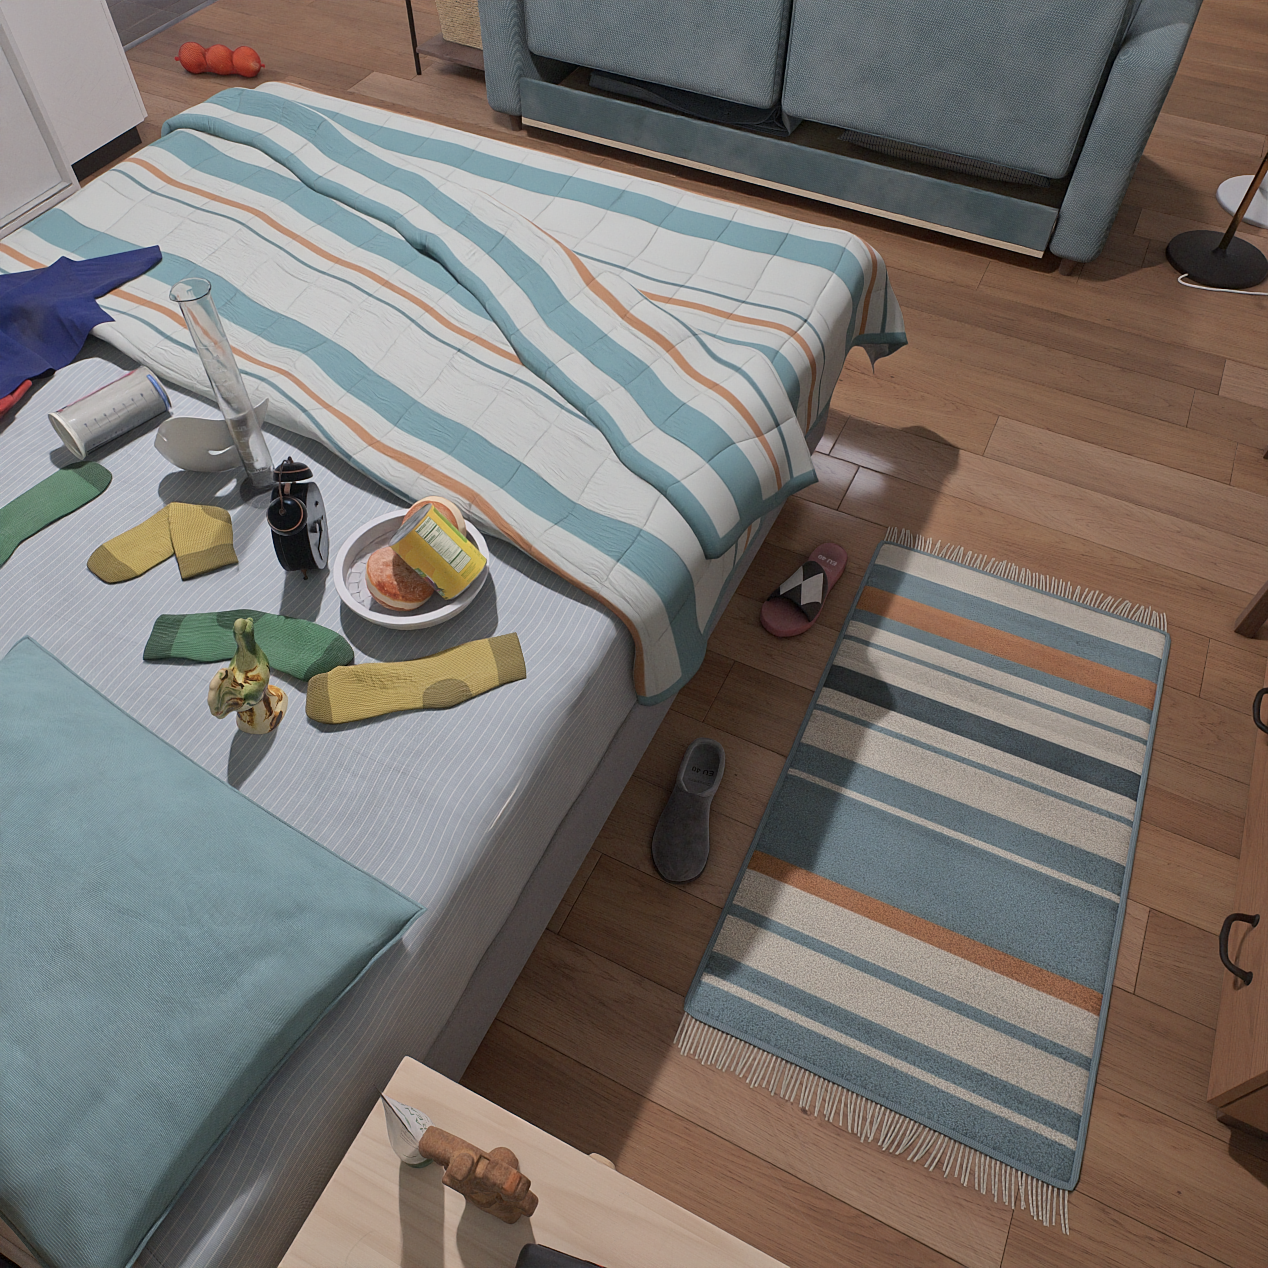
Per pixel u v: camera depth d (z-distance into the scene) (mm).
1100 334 2644
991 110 2549
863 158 3012
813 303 1741
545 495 1435
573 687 1279
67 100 2903
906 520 2231
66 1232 843
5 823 1018
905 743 1875
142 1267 889
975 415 2444
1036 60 2425
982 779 1830
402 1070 996
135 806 1032
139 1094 885
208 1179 932
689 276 1789
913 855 1738
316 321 1673
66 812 1026
